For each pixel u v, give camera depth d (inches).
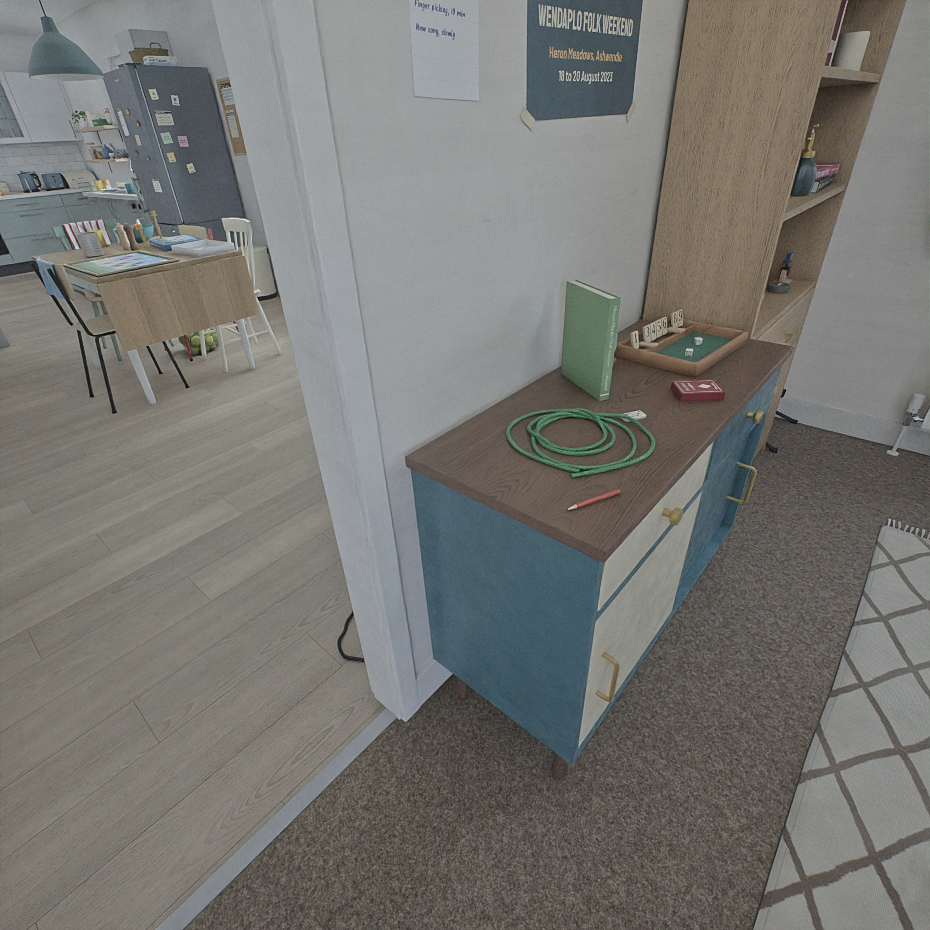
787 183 47.64
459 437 40.21
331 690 55.54
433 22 29.20
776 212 49.13
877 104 73.58
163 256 115.66
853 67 58.81
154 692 56.45
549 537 31.86
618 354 51.89
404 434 38.79
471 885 40.51
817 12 41.68
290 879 41.46
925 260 77.18
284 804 46.21
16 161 265.54
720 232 52.99
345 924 38.90
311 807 45.88
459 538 38.72
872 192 77.86
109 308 103.67
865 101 62.78
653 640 50.86
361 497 37.06
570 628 34.37
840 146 65.99
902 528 72.08
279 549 75.29
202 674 58.06
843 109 64.36
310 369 33.62
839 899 38.45
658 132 52.18
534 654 38.67
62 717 54.51
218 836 44.32
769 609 61.53
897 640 56.78
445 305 37.50
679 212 54.74
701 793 45.17
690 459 36.00
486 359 43.29
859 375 88.84
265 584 69.45
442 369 39.57
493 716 52.11
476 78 32.73
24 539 80.44
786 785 45.35
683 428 39.55
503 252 40.37
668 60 49.09
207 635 62.67
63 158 278.56
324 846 43.28
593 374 44.10
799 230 72.53
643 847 42.04
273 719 53.07
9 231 255.86
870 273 82.06
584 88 41.09
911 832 41.75
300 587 68.64
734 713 51.06
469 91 32.65
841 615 60.25
